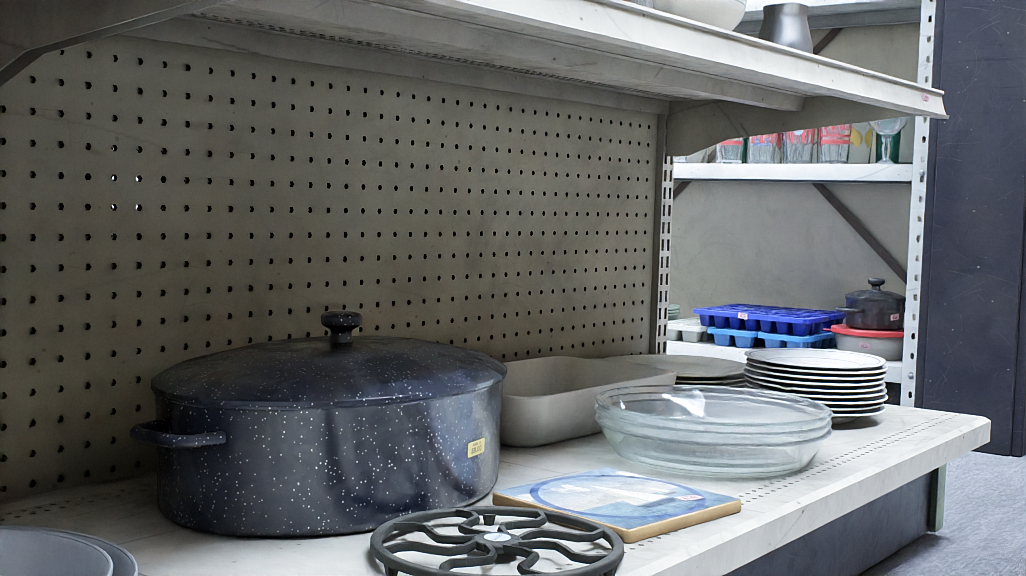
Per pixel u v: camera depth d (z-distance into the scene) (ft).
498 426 3.395
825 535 4.084
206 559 2.699
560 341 5.182
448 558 2.759
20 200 3.141
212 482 2.857
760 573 3.683
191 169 3.570
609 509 3.097
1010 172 6.692
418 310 4.428
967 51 6.808
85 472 3.643
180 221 3.551
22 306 3.165
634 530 2.922
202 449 2.858
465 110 4.566
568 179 5.148
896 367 7.772
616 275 5.509
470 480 3.196
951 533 5.114
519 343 4.944
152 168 3.460
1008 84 6.680
